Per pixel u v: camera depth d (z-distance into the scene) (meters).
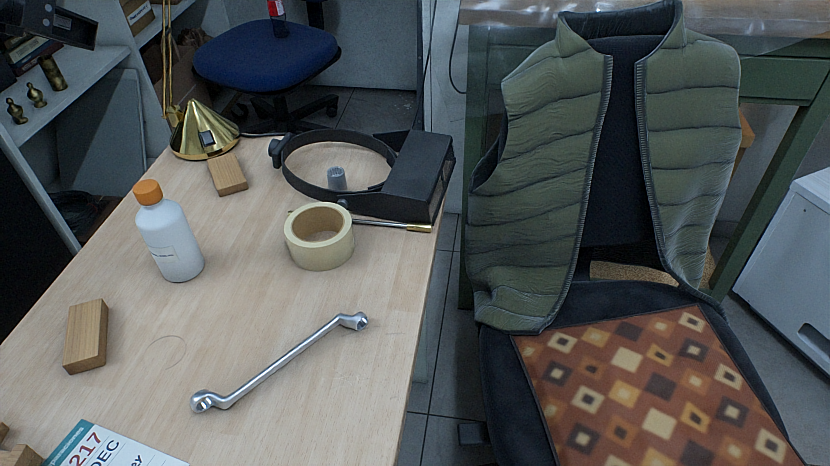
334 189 0.857
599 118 0.876
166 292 0.741
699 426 0.842
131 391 0.633
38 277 1.405
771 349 1.531
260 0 2.414
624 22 0.842
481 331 1.043
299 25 2.107
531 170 0.929
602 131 0.899
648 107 0.864
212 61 1.915
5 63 1.483
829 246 1.303
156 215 0.682
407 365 0.648
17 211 1.326
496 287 1.092
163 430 0.597
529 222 0.991
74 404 0.623
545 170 0.929
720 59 0.831
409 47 2.457
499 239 1.034
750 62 1.018
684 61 0.826
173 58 2.096
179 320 0.706
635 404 0.870
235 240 0.812
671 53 0.818
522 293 1.079
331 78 2.628
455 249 1.849
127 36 1.650
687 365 0.918
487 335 1.021
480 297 1.162
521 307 1.055
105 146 1.783
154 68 2.082
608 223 1.012
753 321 1.602
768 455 0.814
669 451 0.815
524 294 1.078
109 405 0.621
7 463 0.539
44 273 1.423
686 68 0.831
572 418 0.861
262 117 2.473
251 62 1.905
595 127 0.885
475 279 1.140
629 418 0.854
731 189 1.727
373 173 0.922
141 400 0.624
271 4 1.957
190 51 2.028
